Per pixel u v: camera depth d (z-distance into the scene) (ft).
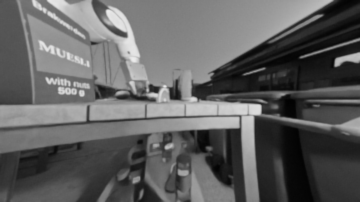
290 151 2.179
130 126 0.676
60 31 0.731
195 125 0.794
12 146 0.574
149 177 2.364
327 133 1.147
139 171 1.888
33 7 0.640
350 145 1.509
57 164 4.491
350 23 7.559
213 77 20.790
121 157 4.516
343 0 7.854
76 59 0.801
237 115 0.889
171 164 2.741
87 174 3.777
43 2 0.680
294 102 2.125
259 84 22.139
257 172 2.624
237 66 14.407
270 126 2.231
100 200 2.005
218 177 3.462
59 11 0.743
